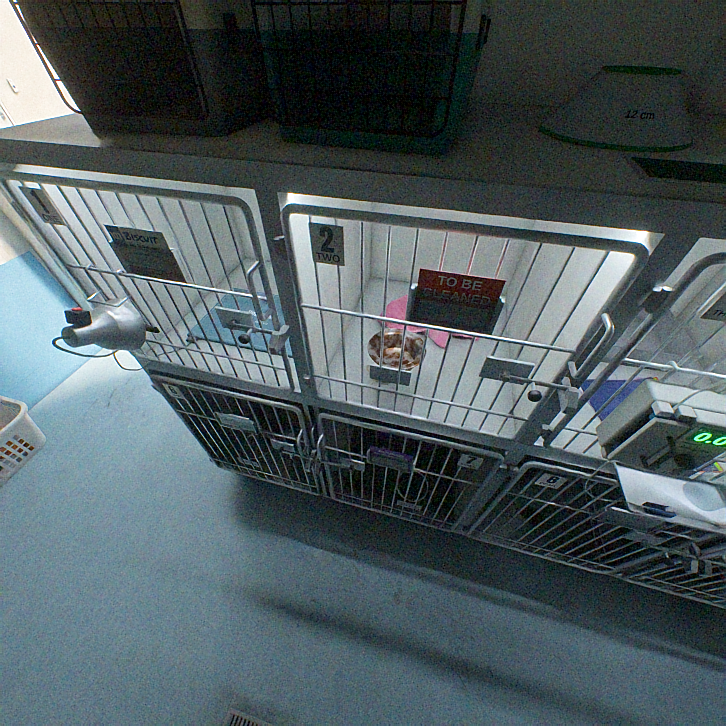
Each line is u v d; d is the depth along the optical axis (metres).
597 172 0.463
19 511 1.546
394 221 0.475
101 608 1.292
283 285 0.646
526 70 0.836
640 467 0.607
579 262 0.657
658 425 0.518
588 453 0.761
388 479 1.548
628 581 1.239
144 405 1.981
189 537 1.473
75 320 0.675
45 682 1.146
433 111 0.768
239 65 0.586
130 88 0.708
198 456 1.750
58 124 0.654
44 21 0.550
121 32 0.678
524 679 1.161
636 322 1.164
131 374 2.156
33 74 3.060
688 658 1.203
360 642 1.227
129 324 0.753
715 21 0.708
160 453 1.761
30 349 1.913
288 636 1.237
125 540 1.463
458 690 1.140
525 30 0.788
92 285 0.833
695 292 1.086
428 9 0.715
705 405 0.515
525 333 0.919
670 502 0.676
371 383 0.959
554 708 1.112
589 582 1.366
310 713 1.099
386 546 1.454
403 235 1.205
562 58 0.805
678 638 1.242
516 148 0.552
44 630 1.244
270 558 1.418
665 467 0.589
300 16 0.570
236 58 0.573
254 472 1.554
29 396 1.939
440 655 1.203
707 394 0.530
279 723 1.083
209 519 1.528
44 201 0.618
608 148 0.552
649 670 1.180
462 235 1.149
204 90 0.538
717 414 0.503
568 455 0.804
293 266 0.582
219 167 0.506
